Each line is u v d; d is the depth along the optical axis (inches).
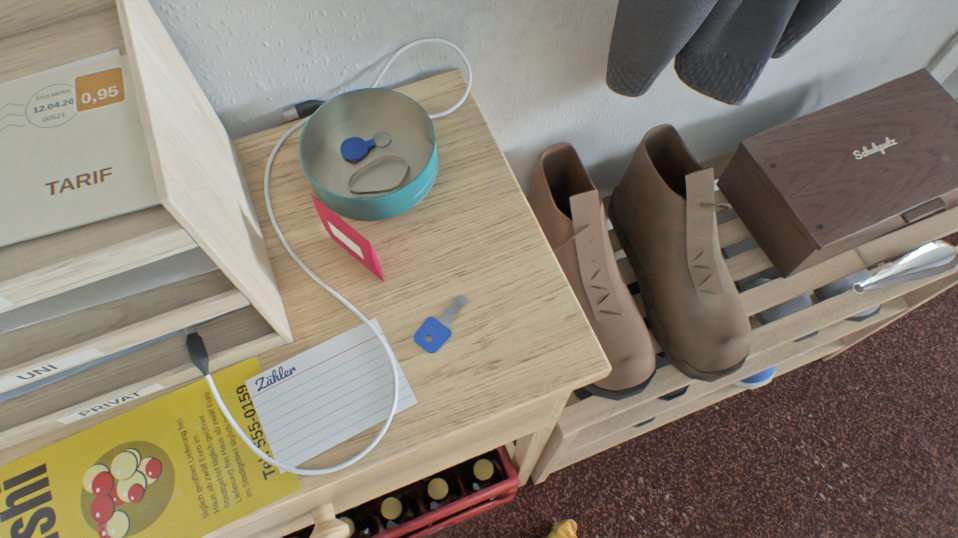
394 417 17.67
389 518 38.29
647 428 46.99
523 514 48.26
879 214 30.74
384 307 19.06
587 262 29.00
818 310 33.14
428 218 20.34
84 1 15.08
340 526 19.23
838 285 41.33
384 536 37.15
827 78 35.71
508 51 23.74
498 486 38.25
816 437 50.43
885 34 33.85
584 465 49.72
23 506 16.75
